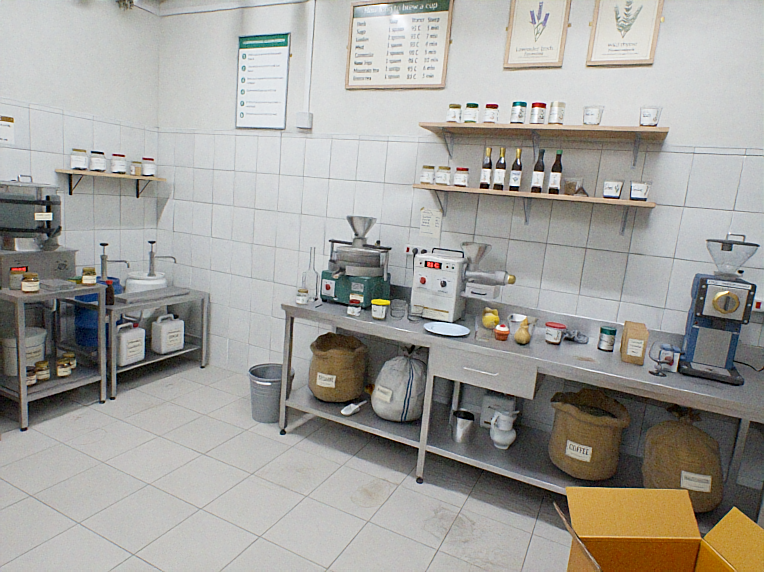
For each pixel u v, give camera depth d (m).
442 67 2.794
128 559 1.845
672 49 2.314
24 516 2.019
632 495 1.831
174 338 3.576
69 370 2.935
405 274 3.052
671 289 2.427
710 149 2.293
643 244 2.458
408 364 2.683
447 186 2.620
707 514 2.098
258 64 3.346
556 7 2.503
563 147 2.570
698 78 2.283
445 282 2.547
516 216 2.715
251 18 3.338
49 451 2.496
